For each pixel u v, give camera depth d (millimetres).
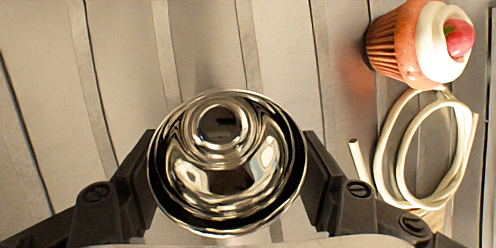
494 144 273
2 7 124
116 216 57
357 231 59
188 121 156
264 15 168
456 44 125
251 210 109
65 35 135
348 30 187
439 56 131
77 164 146
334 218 78
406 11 141
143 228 80
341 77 190
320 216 88
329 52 182
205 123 163
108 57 144
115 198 64
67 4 131
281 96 179
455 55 129
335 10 182
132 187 74
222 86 167
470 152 256
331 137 192
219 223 101
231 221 104
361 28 190
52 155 141
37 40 130
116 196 66
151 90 155
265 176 127
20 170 134
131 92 151
